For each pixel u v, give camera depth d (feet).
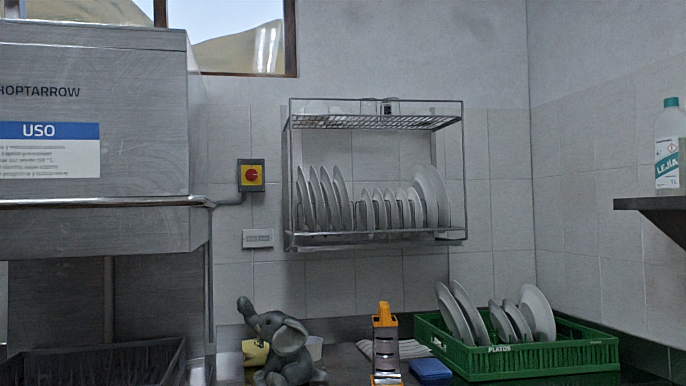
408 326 6.749
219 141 6.426
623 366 5.388
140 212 4.012
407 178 6.908
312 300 6.580
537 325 5.749
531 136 7.294
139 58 4.059
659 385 4.825
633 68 5.423
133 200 3.799
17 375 4.959
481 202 7.113
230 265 6.390
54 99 3.924
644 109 5.270
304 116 5.778
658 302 5.147
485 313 6.716
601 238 5.920
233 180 6.440
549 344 5.116
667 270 5.031
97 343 5.744
